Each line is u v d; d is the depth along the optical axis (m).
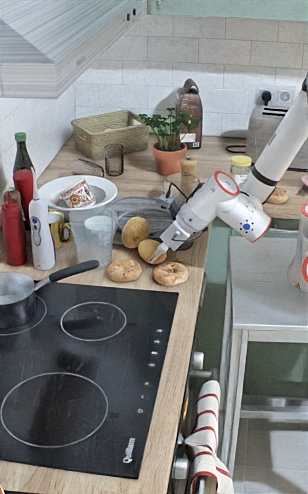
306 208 1.664
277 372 2.384
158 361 1.346
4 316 1.422
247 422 2.418
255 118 2.207
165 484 1.064
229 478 1.370
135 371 1.317
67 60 0.771
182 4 2.011
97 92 2.543
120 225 1.890
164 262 1.710
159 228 1.874
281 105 2.450
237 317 1.599
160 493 1.046
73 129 2.403
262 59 2.381
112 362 1.342
